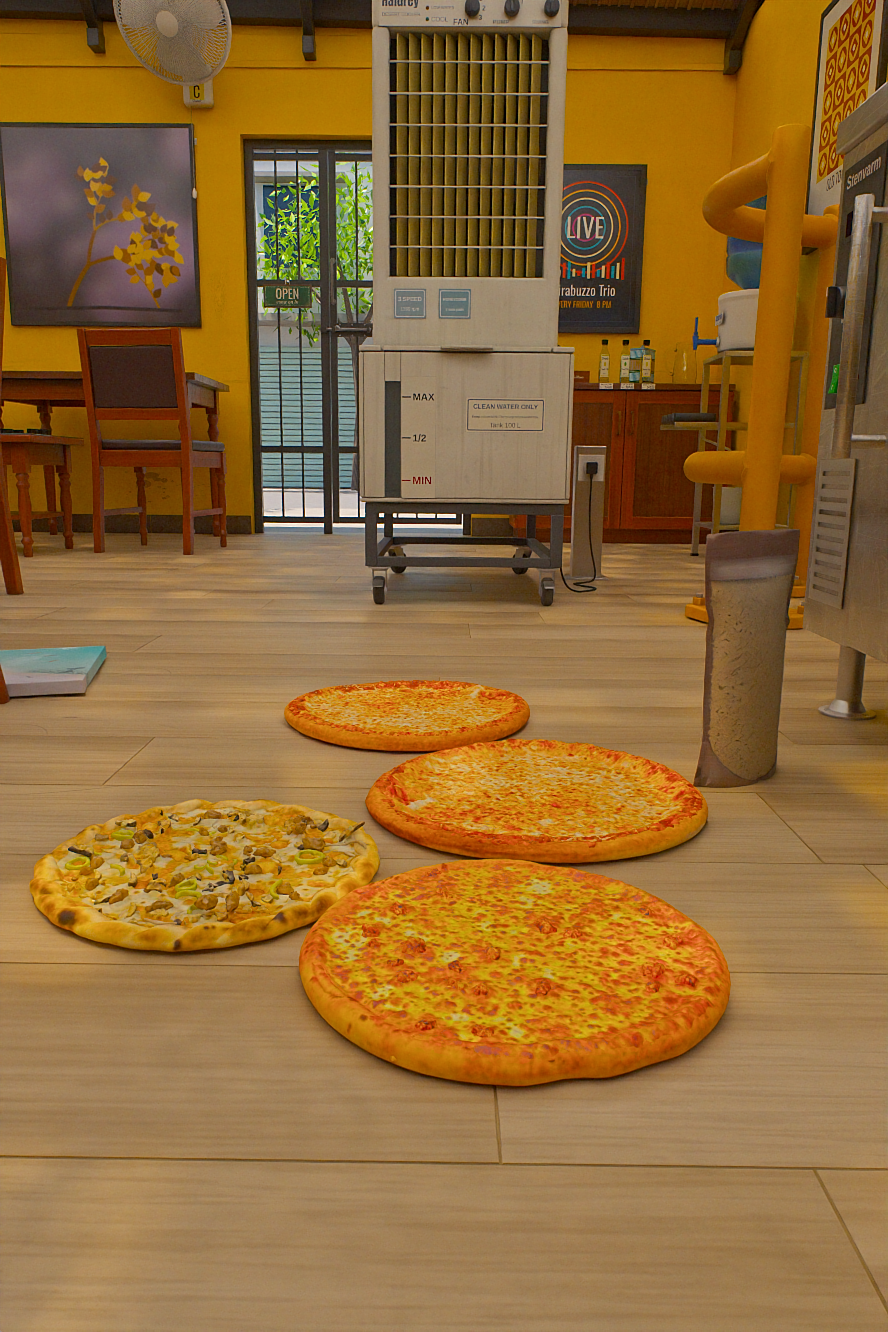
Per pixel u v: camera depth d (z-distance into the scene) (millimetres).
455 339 2610
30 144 4797
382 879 847
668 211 4854
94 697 1503
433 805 991
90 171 4821
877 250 1220
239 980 678
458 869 822
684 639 2072
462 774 1098
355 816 1000
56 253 4901
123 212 4858
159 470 5140
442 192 2576
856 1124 534
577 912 745
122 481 5154
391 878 799
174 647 1925
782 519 4017
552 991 629
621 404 4618
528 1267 436
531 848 876
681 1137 523
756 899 814
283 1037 611
